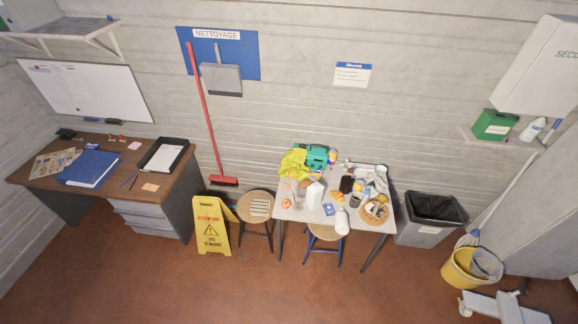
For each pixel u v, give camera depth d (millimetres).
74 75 1726
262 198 2016
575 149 1442
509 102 1297
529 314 1724
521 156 1706
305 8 1251
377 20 1244
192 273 2033
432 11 1192
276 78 1549
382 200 1623
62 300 1855
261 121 1808
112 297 1883
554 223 1522
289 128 1827
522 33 1189
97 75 1701
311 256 2162
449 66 1352
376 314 1848
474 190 2008
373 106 1599
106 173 1792
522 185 1791
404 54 1342
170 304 1863
